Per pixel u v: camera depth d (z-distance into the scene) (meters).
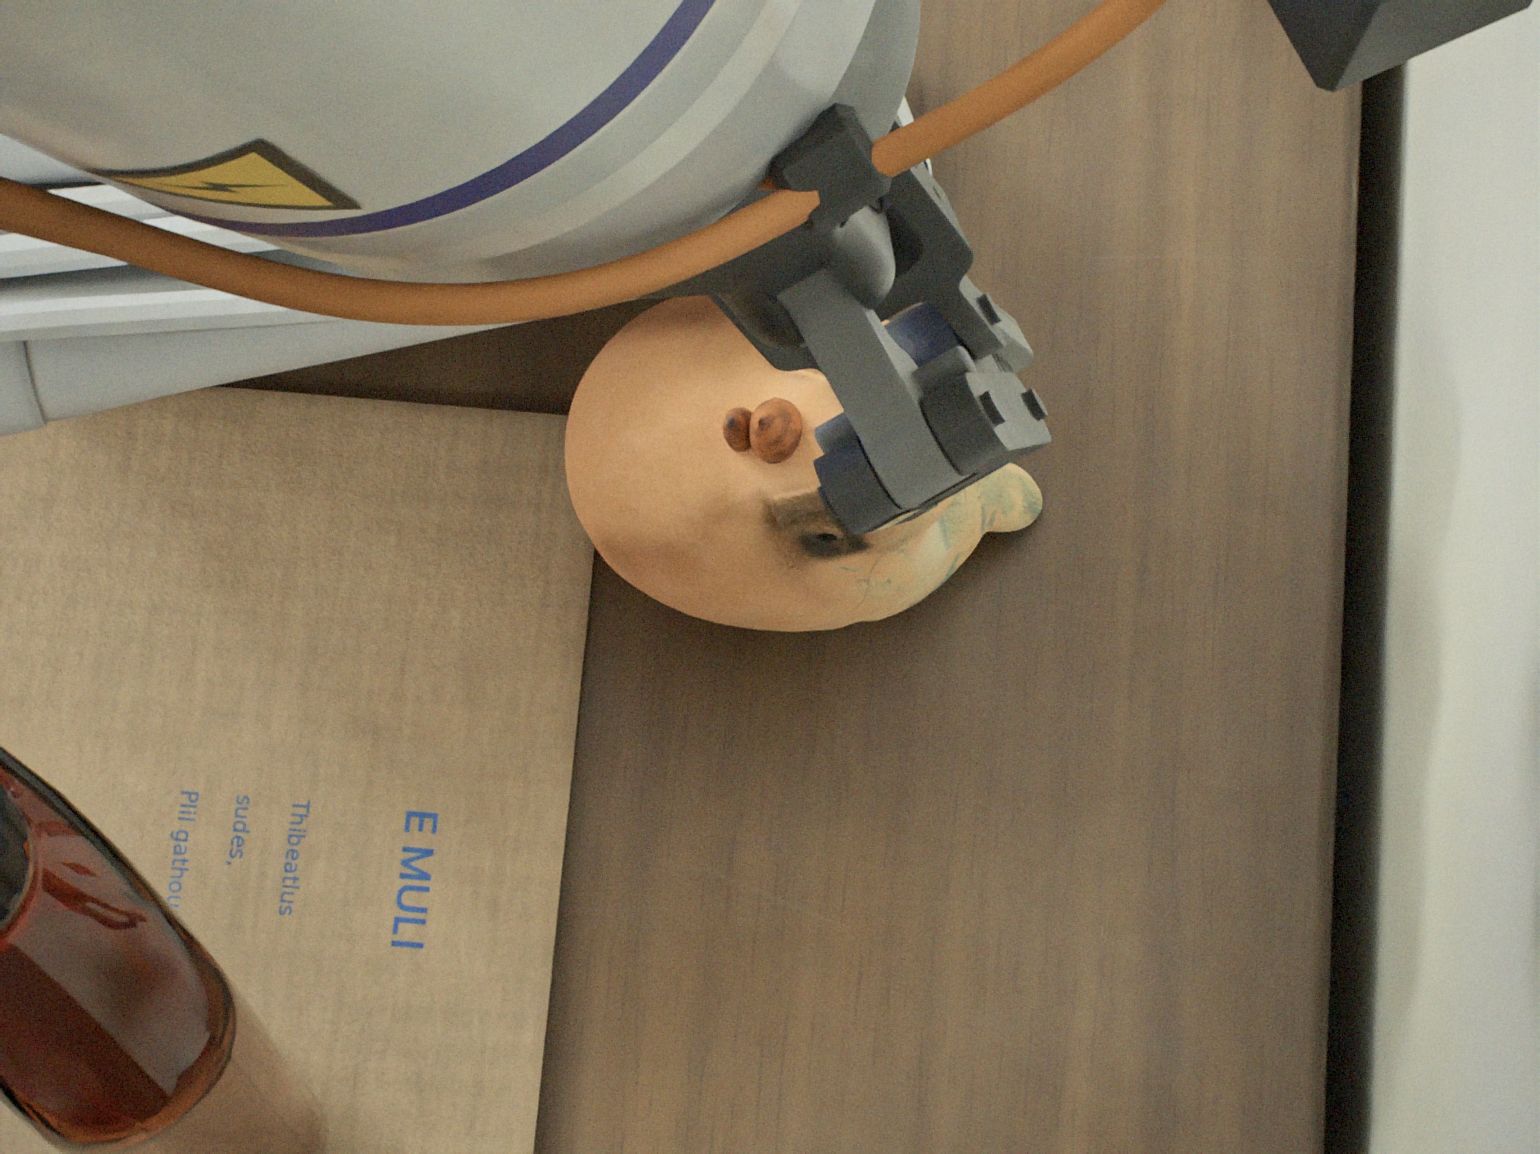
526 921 0.739
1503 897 0.628
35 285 0.688
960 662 0.761
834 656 0.761
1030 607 0.765
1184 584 0.766
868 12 0.402
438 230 0.369
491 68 0.330
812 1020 0.738
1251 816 0.752
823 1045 0.736
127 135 0.321
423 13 0.313
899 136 0.399
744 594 0.701
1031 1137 0.731
